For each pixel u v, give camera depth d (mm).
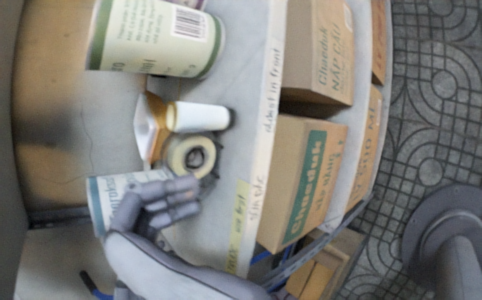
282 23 199
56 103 389
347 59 410
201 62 249
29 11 262
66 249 469
